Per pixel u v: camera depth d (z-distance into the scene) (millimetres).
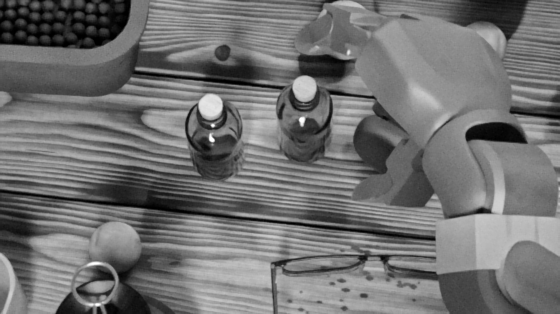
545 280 722
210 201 977
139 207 983
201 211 977
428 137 771
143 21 903
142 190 980
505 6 1028
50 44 945
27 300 929
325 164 987
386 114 965
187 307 952
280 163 987
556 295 724
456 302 738
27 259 963
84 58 894
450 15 1025
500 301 717
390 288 956
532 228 730
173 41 1019
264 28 1022
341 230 978
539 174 735
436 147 756
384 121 963
